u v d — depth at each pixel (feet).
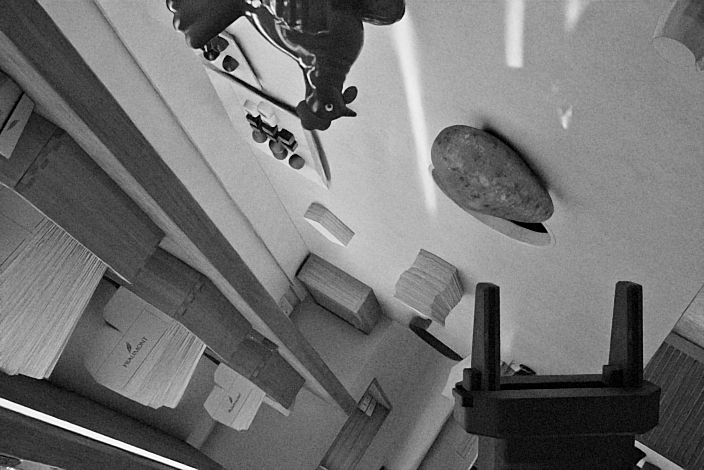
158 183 3.951
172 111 6.072
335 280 9.387
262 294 5.618
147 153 3.761
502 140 4.407
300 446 9.987
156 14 4.583
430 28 3.845
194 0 3.652
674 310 5.060
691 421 16.299
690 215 3.973
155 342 5.793
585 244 4.963
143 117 5.876
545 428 2.106
